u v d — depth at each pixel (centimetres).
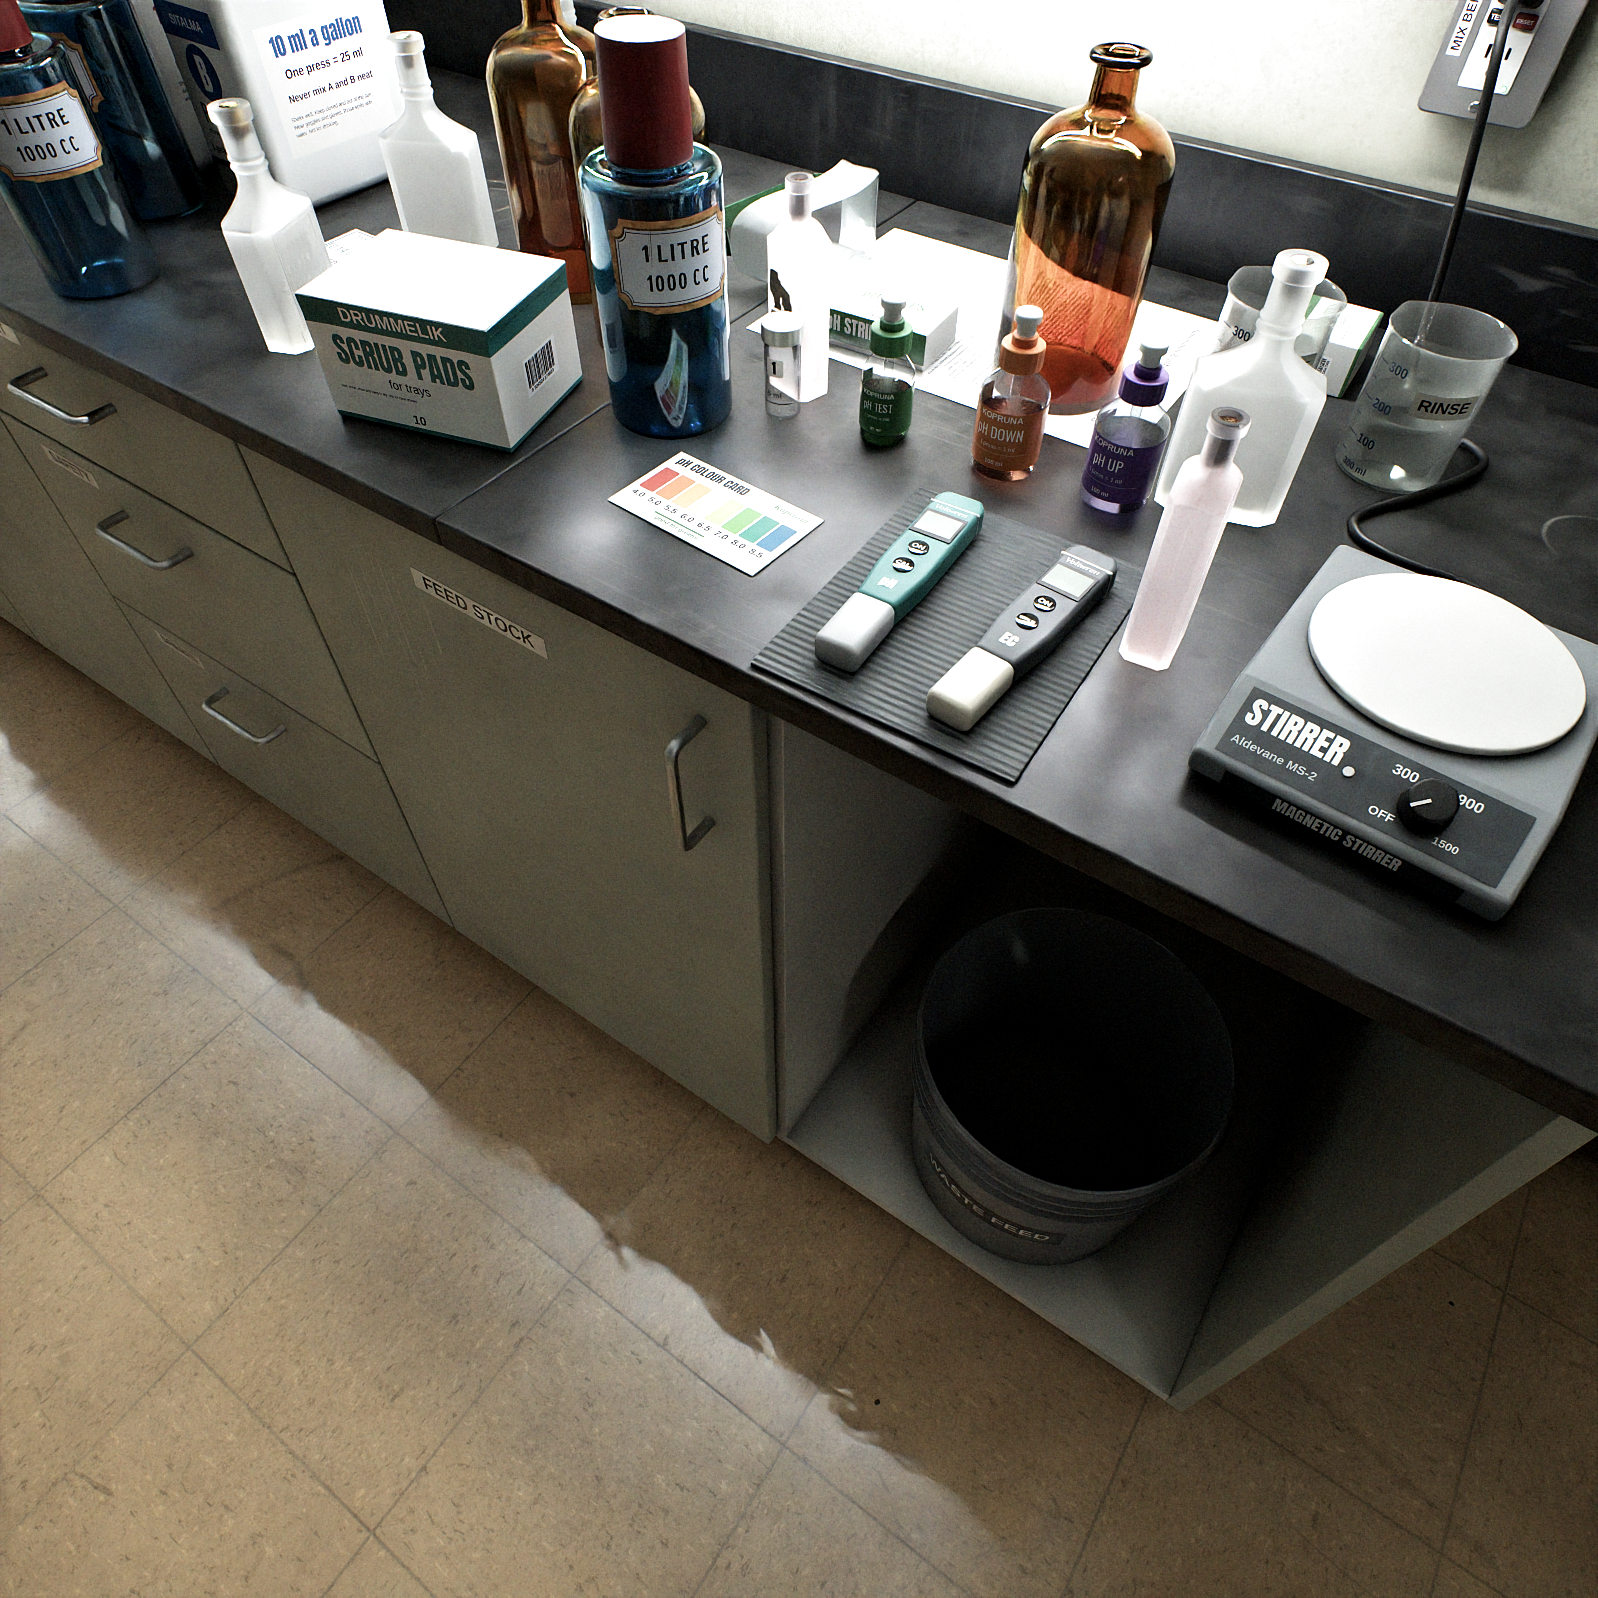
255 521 93.3
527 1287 124.3
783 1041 105.4
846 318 83.8
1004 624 61.2
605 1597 105.8
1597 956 49.9
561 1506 110.7
